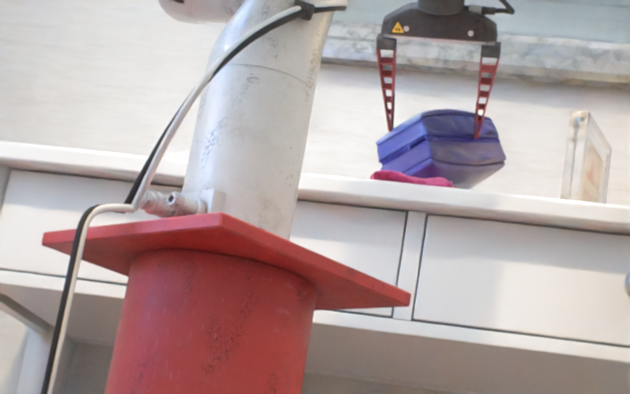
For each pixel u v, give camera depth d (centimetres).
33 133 186.4
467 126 157.9
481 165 157.5
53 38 190.1
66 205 146.2
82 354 176.0
